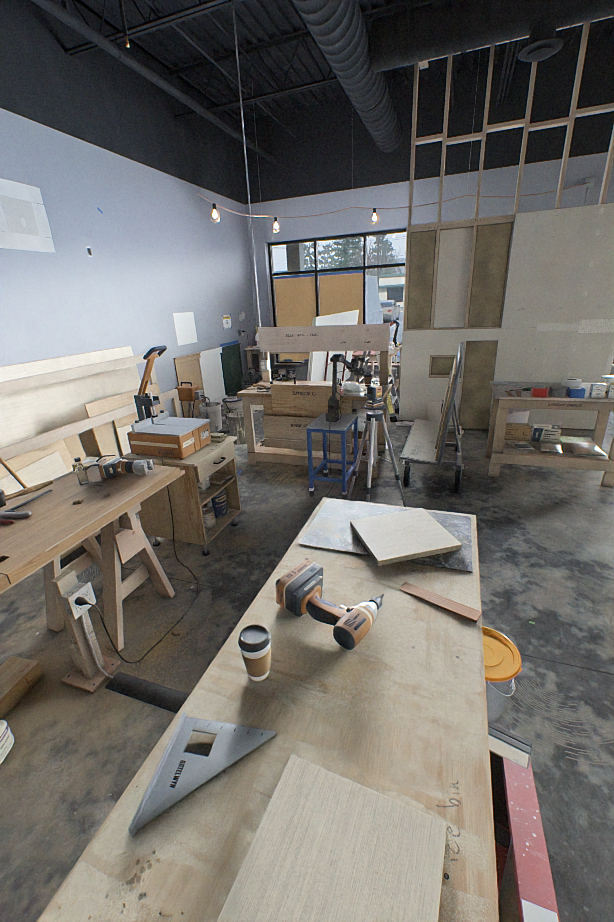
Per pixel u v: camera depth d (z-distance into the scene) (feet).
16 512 5.973
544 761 5.020
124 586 7.229
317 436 13.020
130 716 5.847
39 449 11.674
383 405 9.035
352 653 2.895
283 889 1.709
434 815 1.974
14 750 5.474
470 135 14.211
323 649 2.940
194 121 19.233
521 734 5.337
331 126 21.227
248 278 25.325
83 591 5.876
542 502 11.050
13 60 11.599
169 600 8.115
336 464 13.381
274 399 13.124
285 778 2.105
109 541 6.649
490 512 10.693
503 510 10.756
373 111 15.099
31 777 5.144
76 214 13.869
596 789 4.714
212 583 8.543
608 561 8.566
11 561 4.930
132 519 6.659
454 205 20.689
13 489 10.916
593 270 14.404
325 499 5.134
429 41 11.631
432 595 3.391
